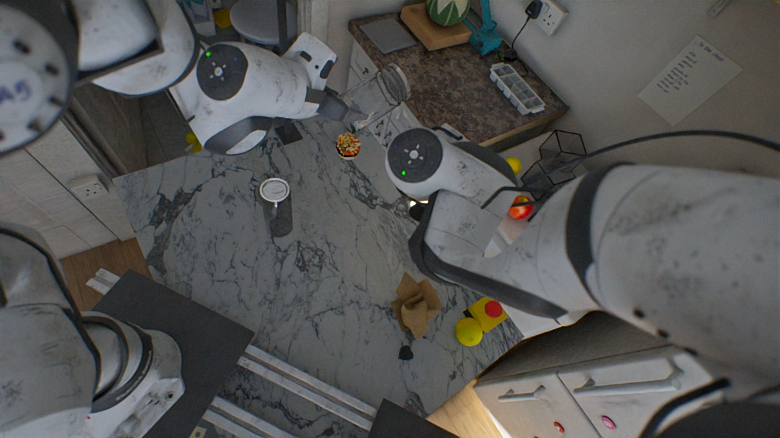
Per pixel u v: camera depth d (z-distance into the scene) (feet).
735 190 0.593
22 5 0.500
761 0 2.809
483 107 4.116
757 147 3.158
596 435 3.401
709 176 0.654
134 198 2.769
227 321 2.346
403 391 2.506
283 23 2.374
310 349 2.511
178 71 1.081
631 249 0.673
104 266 5.255
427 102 3.962
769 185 0.579
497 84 4.336
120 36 0.848
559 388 3.588
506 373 4.767
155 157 6.263
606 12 3.734
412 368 2.592
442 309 2.854
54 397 1.049
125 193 2.773
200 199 2.876
